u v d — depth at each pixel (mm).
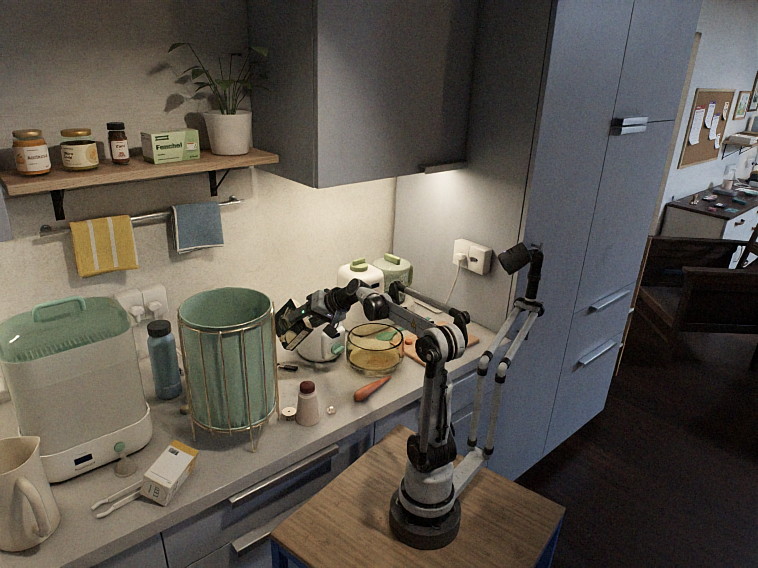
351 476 1284
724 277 3103
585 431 2769
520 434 2153
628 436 2740
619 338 2569
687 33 1985
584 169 1783
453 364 1643
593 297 2188
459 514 1131
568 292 2012
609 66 1676
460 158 1746
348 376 1560
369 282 1706
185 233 1505
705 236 3928
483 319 1875
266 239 1757
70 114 1265
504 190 1674
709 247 3642
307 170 1421
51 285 1358
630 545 2107
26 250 1292
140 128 1385
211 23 1415
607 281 2232
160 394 1411
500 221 1716
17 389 1015
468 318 981
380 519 1167
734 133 4709
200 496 1117
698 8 1982
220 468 1195
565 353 2185
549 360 2101
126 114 1350
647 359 3469
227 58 1476
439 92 1583
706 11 3480
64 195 1310
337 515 1172
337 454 1402
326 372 1574
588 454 2605
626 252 2270
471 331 1844
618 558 2049
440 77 1566
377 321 1785
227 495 1163
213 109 1499
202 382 1167
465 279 1894
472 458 1232
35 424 1051
